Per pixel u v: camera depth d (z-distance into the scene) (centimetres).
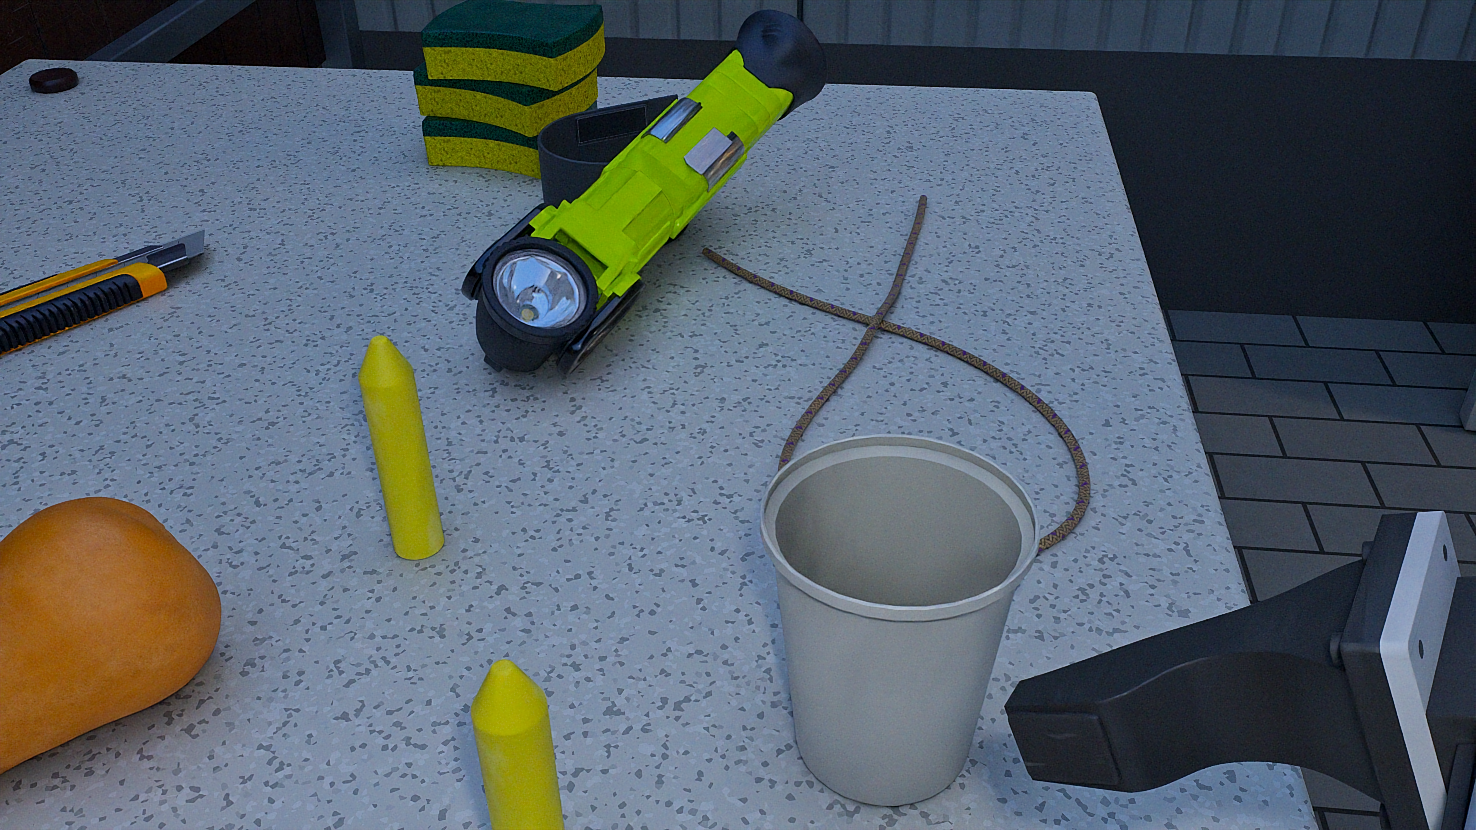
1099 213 69.3
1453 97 184.7
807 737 37.0
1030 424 53.0
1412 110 186.4
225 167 75.6
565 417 53.8
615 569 45.8
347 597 44.8
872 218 69.1
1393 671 20.2
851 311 60.0
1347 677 21.4
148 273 62.2
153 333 59.8
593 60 72.6
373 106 83.5
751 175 73.9
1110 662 24.8
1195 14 182.7
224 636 43.2
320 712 40.4
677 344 58.5
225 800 37.6
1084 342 58.3
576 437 52.6
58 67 90.3
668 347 58.3
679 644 42.7
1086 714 24.0
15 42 126.5
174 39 149.0
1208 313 207.7
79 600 36.5
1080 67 188.5
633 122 70.0
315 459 51.5
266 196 72.2
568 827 36.7
